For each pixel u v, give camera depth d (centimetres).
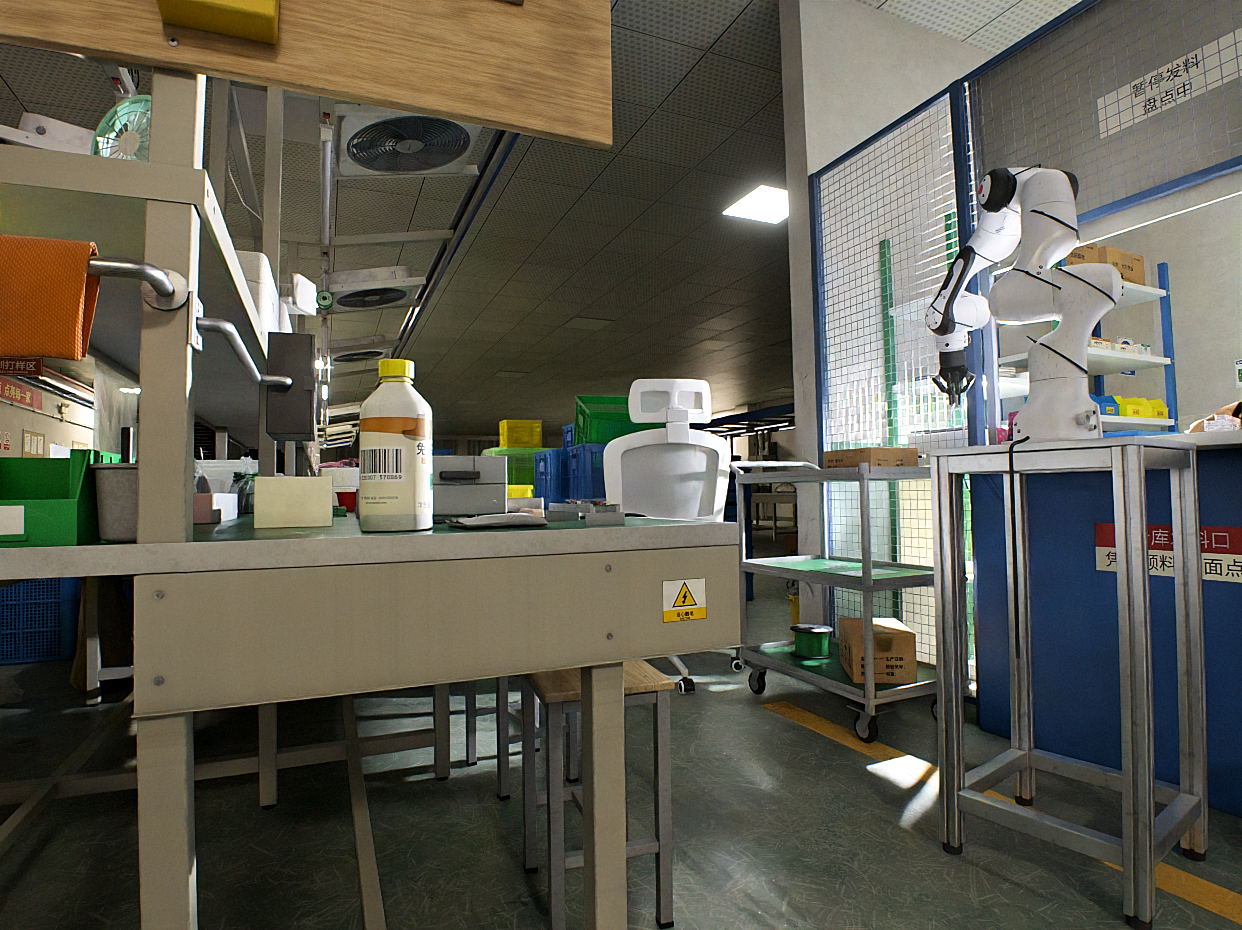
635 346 1090.9
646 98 400.0
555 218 576.2
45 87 366.8
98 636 250.8
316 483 94.0
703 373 1350.2
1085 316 137.1
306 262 669.6
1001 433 200.5
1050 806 160.7
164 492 60.5
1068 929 114.5
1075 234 142.5
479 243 630.5
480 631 70.8
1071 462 124.1
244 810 166.3
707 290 791.6
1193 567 135.1
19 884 131.0
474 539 71.4
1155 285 404.6
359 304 396.1
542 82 75.6
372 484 76.7
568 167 485.3
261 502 91.1
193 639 60.3
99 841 149.4
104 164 59.5
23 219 67.9
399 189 514.2
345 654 65.4
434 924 121.1
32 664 313.3
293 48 65.1
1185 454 133.8
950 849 141.0
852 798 169.4
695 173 497.5
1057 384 138.6
